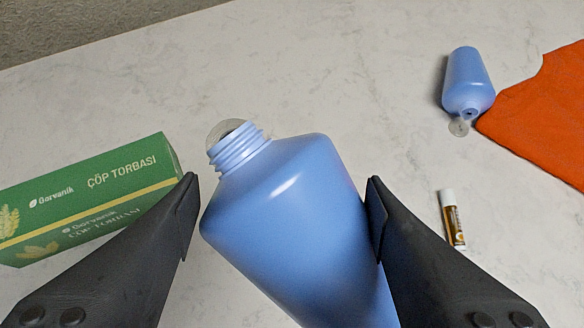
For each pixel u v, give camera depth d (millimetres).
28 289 406
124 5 597
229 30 553
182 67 526
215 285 408
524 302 83
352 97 505
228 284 409
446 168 463
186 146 476
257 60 530
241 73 521
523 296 402
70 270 89
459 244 409
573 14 566
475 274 91
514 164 465
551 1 576
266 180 122
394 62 528
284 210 121
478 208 442
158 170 398
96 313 78
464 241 413
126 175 395
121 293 85
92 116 495
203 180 458
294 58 532
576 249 422
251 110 497
